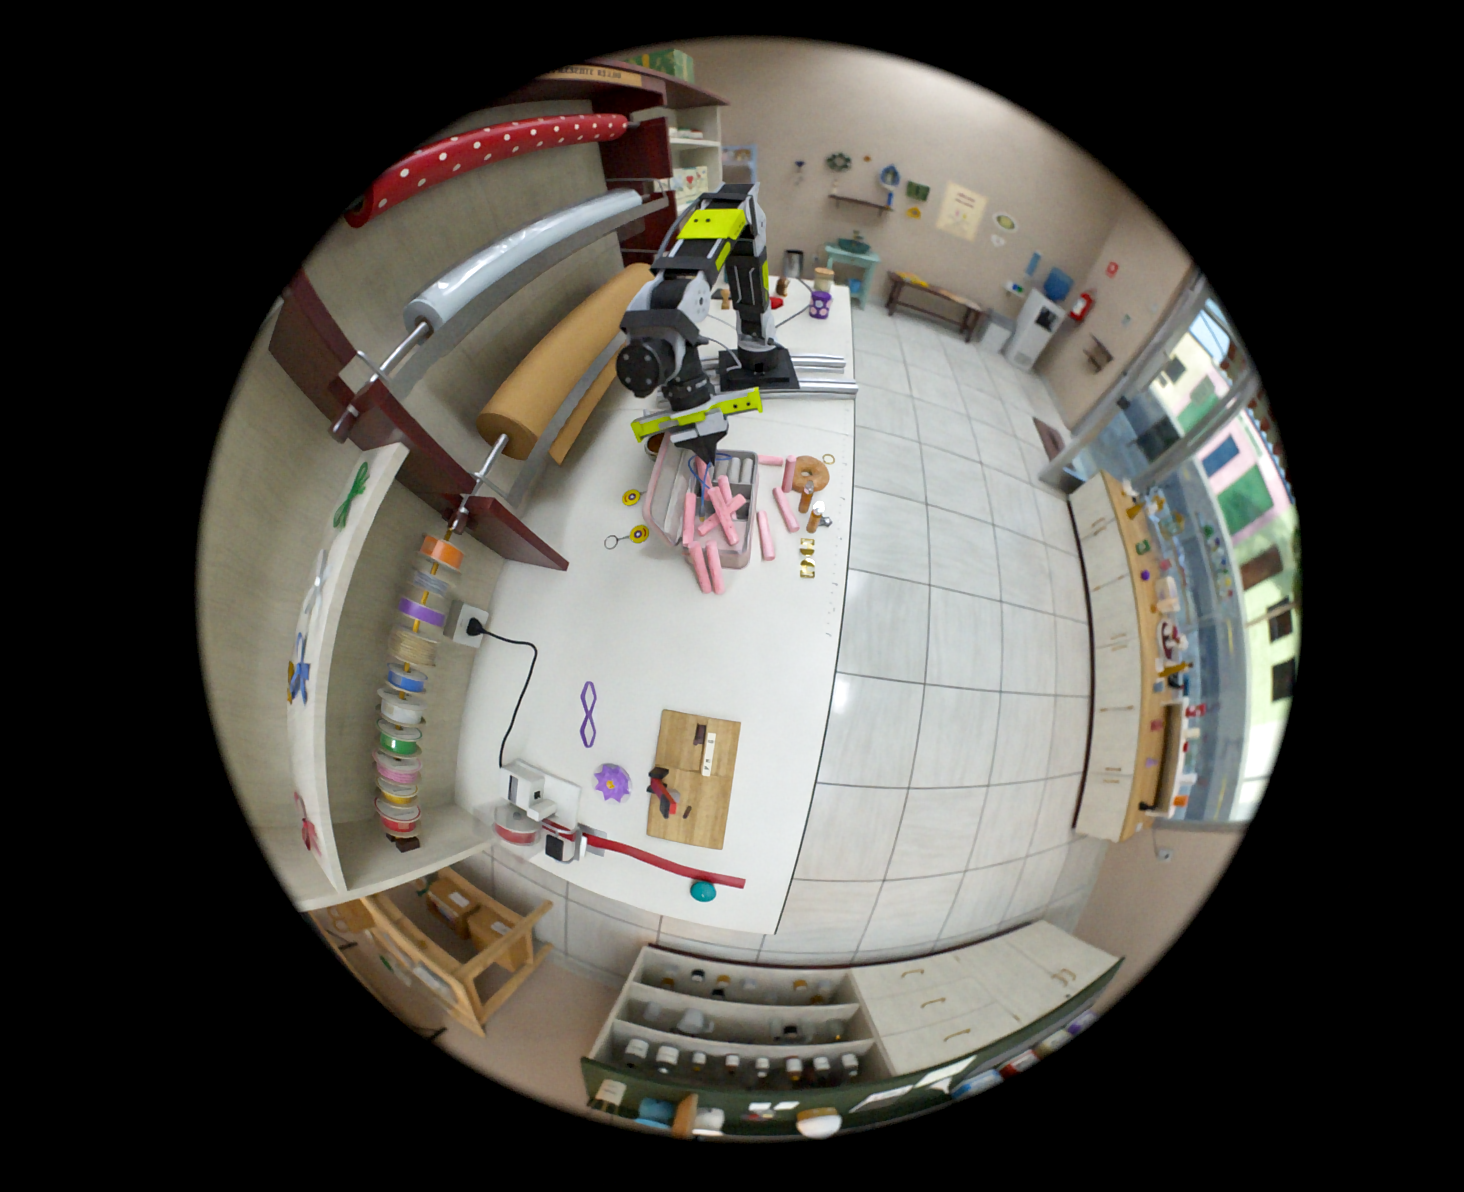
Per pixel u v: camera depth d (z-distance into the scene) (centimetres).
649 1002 56.0
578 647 53.1
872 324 233.9
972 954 69.3
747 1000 73.5
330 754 15.5
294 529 11.7
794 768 47.3
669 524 48.8
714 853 42.5
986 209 100.6
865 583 152.3
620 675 51.8
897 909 99.8
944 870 105.5
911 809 118.3
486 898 75.9
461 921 56.7
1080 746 119.7
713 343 80.4
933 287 204.0
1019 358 220.6
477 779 43.9
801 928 99.0
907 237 168.7
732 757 46.2
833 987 75.7
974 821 113.3
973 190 87.4
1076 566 157.3
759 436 67.5
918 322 244.3
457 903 63.5
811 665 52.6
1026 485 176.5
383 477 18.8
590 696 50.5
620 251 55.6
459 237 15.9
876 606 148.8
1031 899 88.2
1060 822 105.0
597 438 68.2
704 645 53.6
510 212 20.4
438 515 38.8
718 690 51.3
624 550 58.9
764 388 66.9
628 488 63.3
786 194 153.6
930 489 170.8
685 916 37.9
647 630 54.3
